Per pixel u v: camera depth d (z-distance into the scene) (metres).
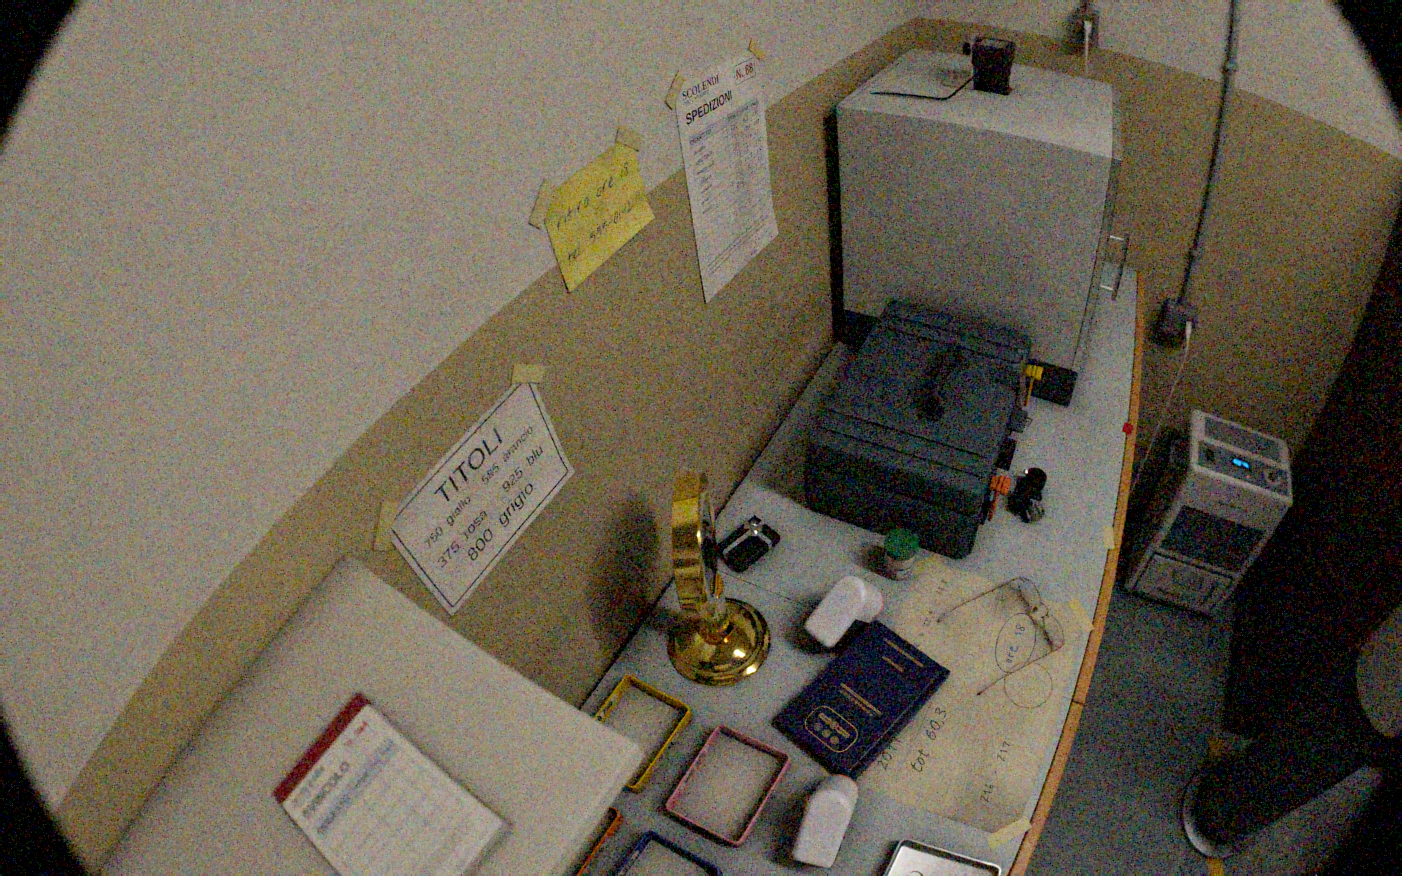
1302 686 1.104
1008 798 0.705
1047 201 0.934
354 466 0.496
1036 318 1.084
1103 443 1.088
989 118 0.943
